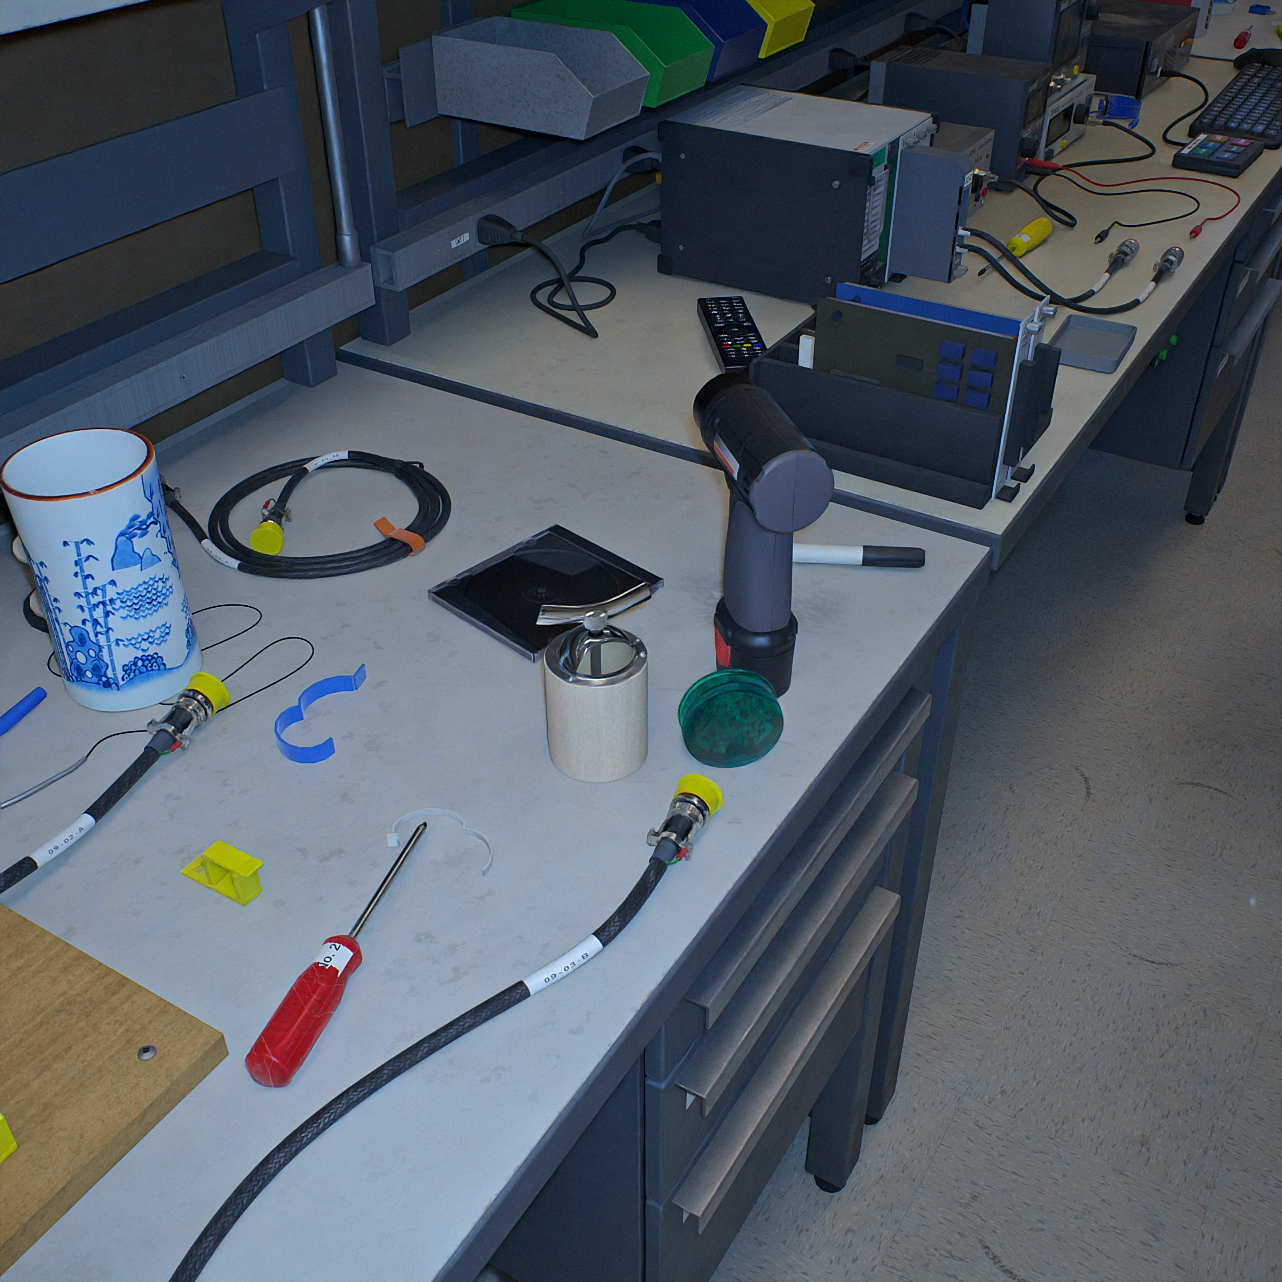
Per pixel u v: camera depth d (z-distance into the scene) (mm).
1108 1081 1792
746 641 961
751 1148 1105
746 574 936
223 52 1259
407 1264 646
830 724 969
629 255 1714
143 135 1111
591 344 1496
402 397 1391
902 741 1123
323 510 1210
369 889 841
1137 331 1522
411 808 899
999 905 2043
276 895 837
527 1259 1196
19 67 1093
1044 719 2395
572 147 1653
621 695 881
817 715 977
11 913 801
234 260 1346
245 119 1195
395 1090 724
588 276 1657
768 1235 1619
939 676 1311
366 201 1401
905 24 2313
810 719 974
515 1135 702
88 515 889
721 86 1904
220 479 1255
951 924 2012
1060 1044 1840
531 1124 707
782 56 2043
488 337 1511
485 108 1371
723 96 1640
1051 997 1904
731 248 1589
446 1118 710
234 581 1118
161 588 953
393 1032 754
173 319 1212
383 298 1459
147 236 1249
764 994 1026
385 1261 647
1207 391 2340
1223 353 2338
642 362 1459
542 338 1509
